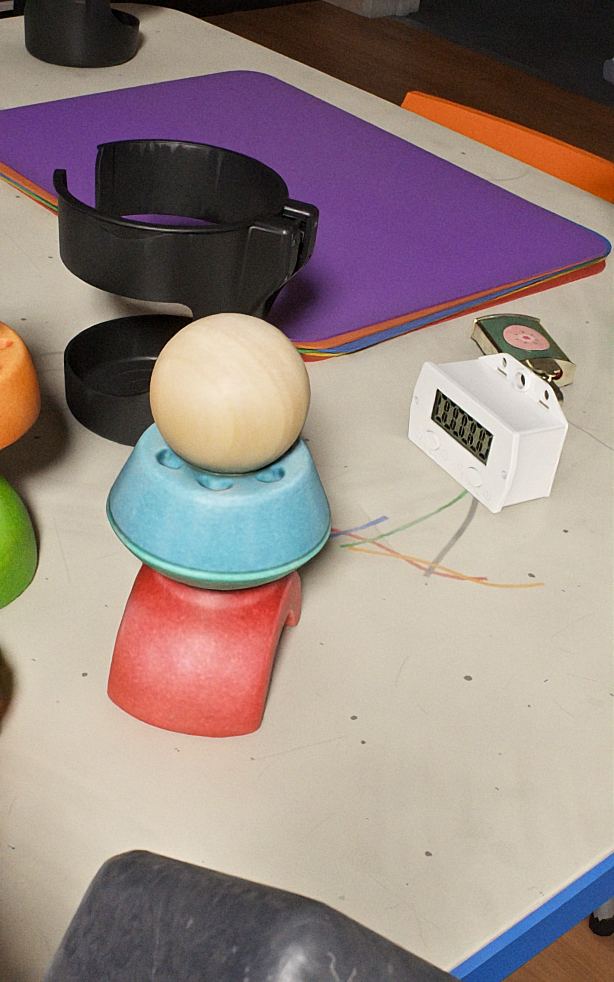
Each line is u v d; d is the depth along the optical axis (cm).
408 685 51.3
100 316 70.6
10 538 52.0
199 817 45.1
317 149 89.0
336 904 42.8
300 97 96.4
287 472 46.3
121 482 47.0
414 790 47.1
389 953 8.1
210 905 8.4
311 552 46.7
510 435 58.8
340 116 94.2
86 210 55.9
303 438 63.7
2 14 281.7
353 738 48.8
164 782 46.2
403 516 59.7
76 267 58.0
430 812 46.3
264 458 45.0
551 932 44.7
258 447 44.4
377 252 77.8
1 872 42.4
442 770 48.0
